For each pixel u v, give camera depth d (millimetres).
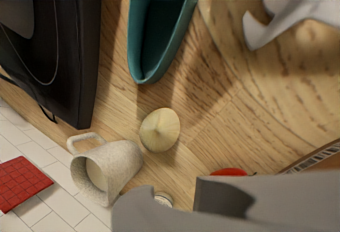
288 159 132
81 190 241
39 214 264
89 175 250
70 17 131
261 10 106
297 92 113
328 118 115
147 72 142
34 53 173
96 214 322
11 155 288
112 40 148
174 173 232
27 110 326
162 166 237
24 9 143
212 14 113
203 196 68
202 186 66
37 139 346
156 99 156
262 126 126
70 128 293
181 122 159
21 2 140
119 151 187
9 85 302
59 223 275
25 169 259
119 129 228
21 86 225
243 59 114
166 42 126
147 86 152
